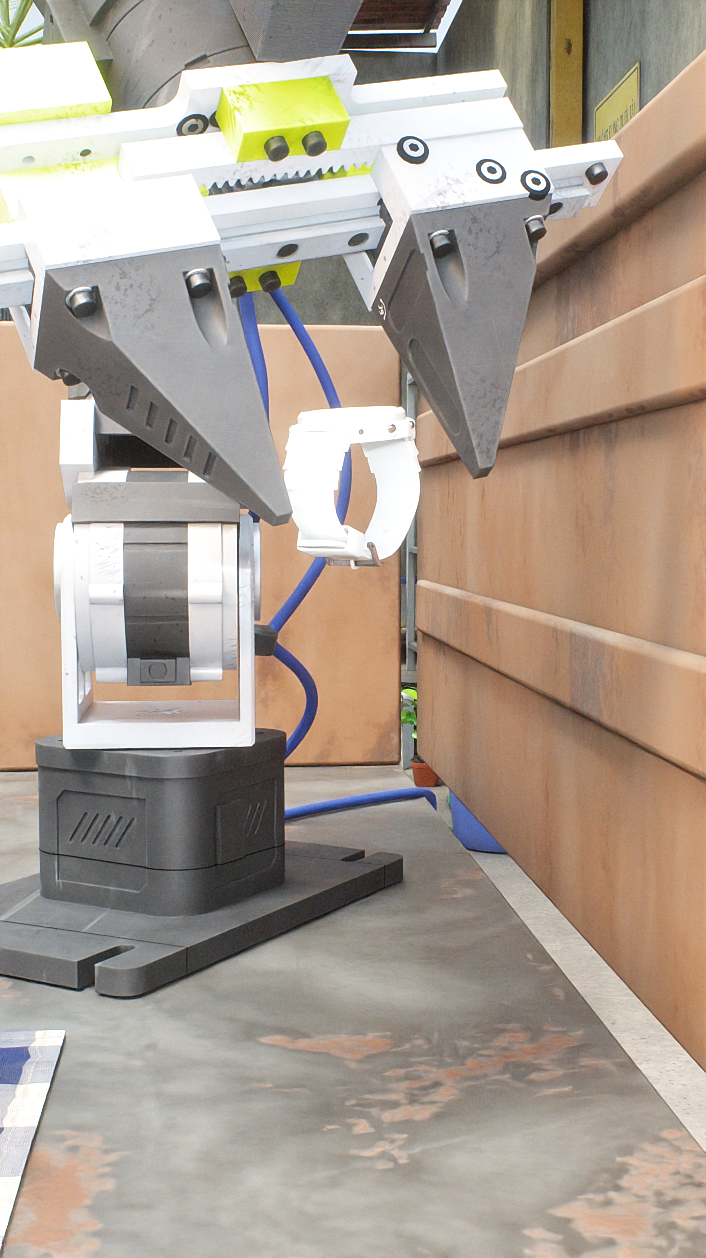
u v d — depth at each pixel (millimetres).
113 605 586
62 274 337
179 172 357
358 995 537
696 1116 1847
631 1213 368
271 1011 520
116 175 363
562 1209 370
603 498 552
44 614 1008
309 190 379
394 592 1031
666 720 462
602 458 553
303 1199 376
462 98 397
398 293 390
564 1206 372
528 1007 524
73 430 605
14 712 1011
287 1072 462
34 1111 427
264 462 351
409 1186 383
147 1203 374
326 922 635
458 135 386
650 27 4677
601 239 545
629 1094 444
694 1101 1894
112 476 607
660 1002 487
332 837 805
